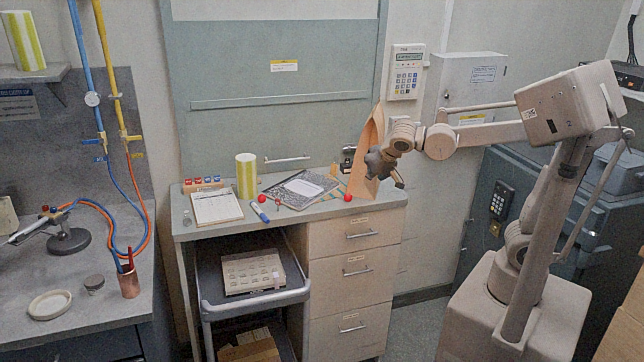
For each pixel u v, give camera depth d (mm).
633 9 1837
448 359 1299
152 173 1545
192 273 1808
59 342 1063
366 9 1521
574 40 1896
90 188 1481
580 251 1484
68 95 1323
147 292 1138
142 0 1283
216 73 1437
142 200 1477
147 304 1099
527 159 1764
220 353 1723
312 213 1428
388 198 1535
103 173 1471
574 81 744
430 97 1722
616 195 1486
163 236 1680
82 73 1308
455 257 2329
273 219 1387
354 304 1717
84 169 1444
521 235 1150
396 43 1621
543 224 930
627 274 1666
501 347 1111
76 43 1279
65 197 1467
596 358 1547
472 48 1742
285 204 1461
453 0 1597
